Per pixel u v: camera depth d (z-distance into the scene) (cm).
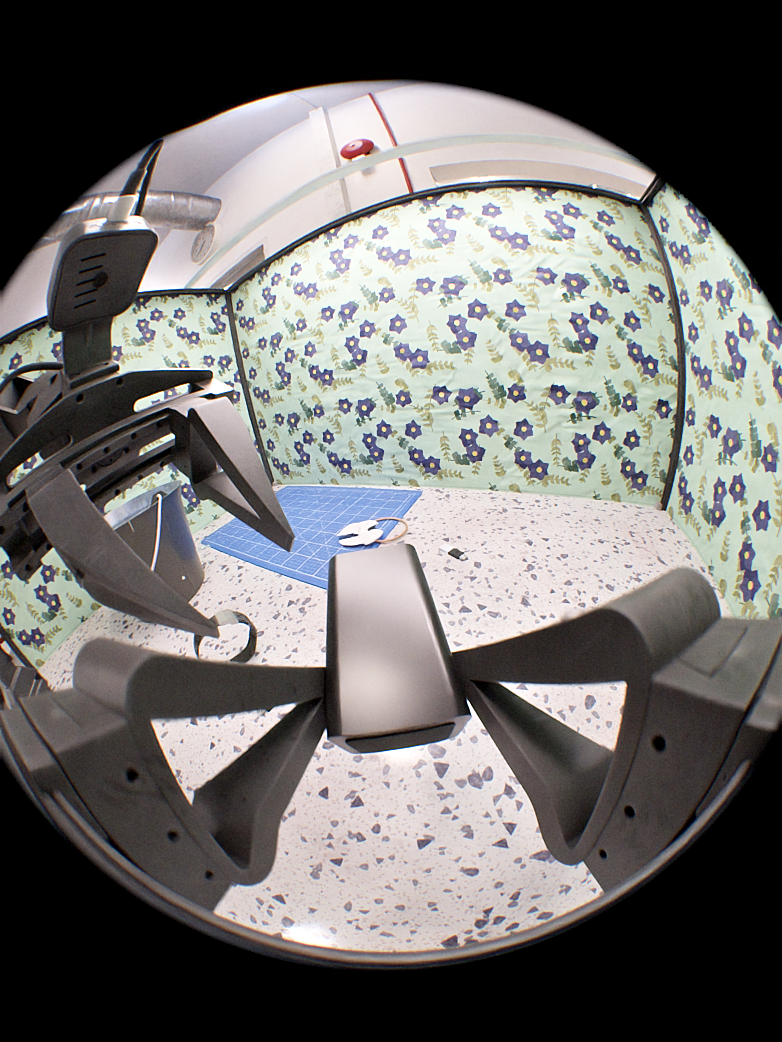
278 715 26.7
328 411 82.6
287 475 106.7
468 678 6.8
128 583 5.1
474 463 71.3
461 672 7.4
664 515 45.5
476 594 40.6
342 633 8.0
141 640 38.1
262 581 52.4
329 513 75.8
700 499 30.5
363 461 87.2
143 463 9.7
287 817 14.9
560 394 51.1
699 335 17.0
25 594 23.6
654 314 26.0
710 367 17.8
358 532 61.2
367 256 49.4
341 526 67.7
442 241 40.5
